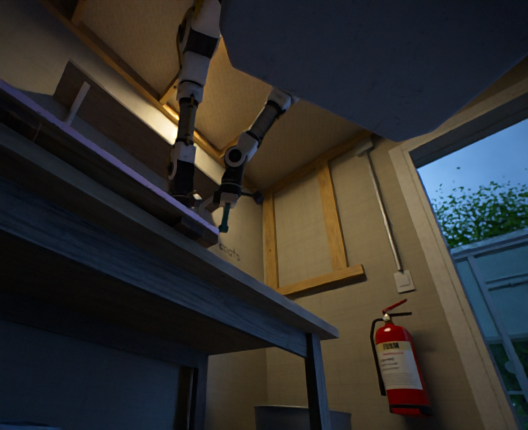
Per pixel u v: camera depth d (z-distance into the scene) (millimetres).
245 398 1645
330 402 1506
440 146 1644
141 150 1545
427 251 1422
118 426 1096
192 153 749
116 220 520
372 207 1743
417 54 392
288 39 390
